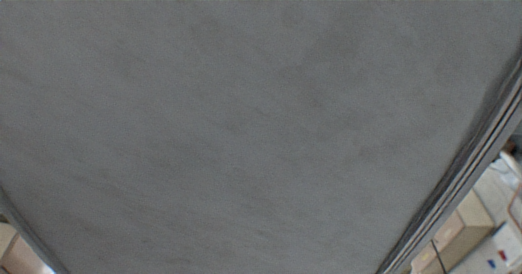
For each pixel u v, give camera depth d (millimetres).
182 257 876
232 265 907
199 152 583
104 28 413
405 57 445
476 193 2298
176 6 396
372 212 718
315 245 824
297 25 415
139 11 398
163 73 466
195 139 560
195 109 513
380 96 494
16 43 419
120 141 563
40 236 824
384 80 474
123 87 482
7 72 453
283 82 477
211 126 539
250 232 779
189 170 618
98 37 422
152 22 410
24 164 610
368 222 747
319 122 532
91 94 490
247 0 392
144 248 844
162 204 698
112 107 509
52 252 891
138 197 681
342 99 499
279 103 505
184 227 764
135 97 496
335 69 461
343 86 482
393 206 702
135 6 393
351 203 693
